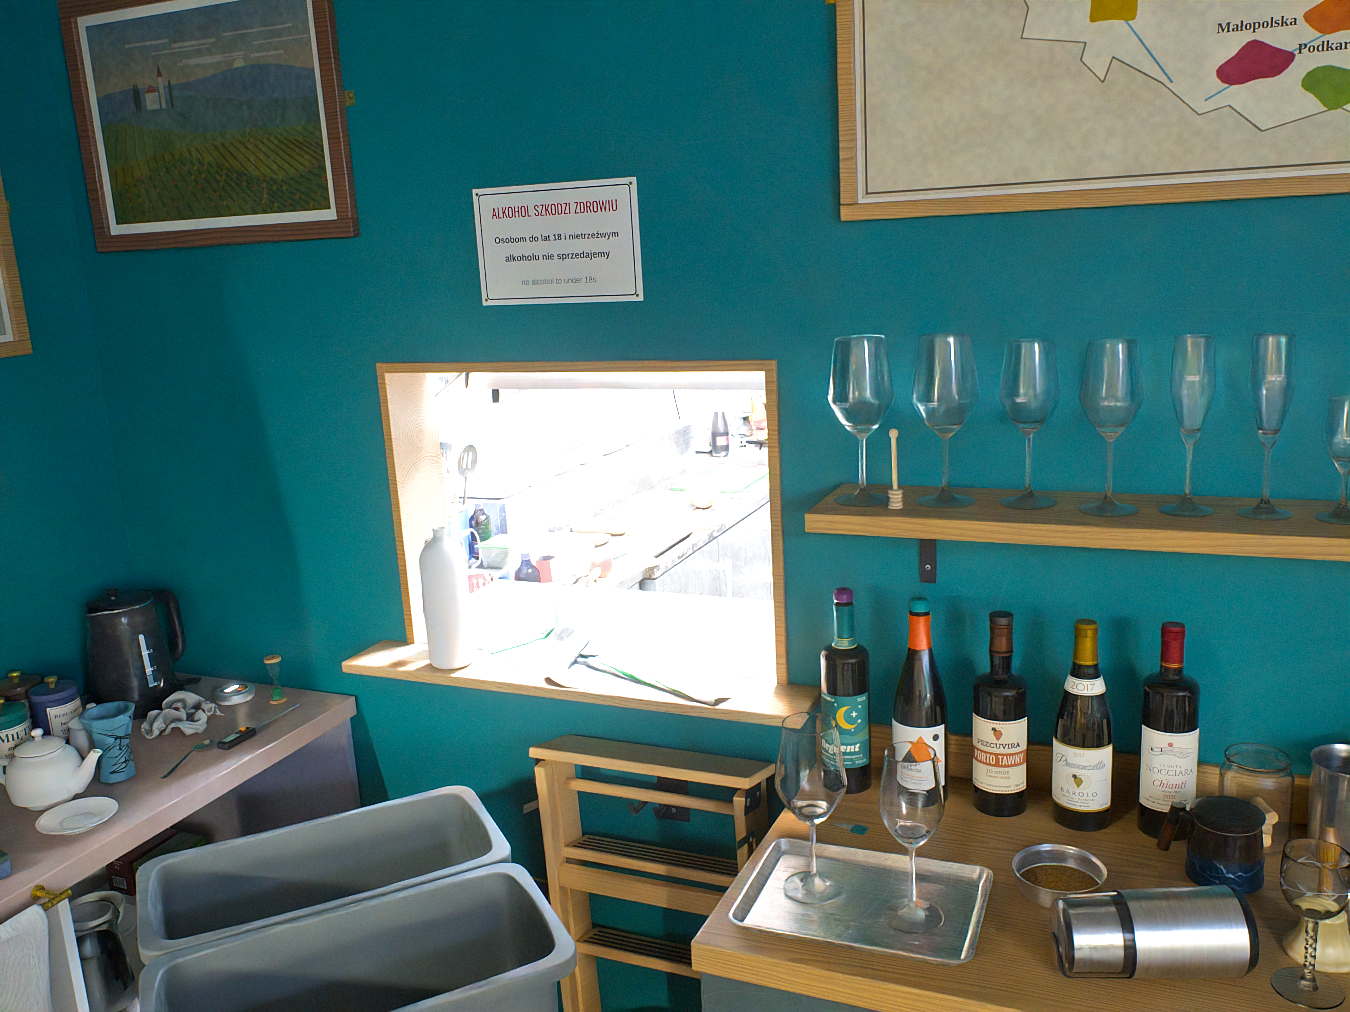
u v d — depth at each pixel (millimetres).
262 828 2475
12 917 1600
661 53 1772
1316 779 1532
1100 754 1624
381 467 2164
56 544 2321
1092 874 1536
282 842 1841
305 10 1996
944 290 1684
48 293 2282
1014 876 1552
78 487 2362
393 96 1975
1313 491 1552
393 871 1924
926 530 1570
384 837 1908
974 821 1698
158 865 1754
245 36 2057
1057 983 1333
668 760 1937
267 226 2117
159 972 1490
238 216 2154
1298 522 1449
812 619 1885
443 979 1682
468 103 1922
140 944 1553
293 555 2300
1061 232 1603
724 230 1795
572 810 2090
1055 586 1717
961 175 1630
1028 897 1493
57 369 2307
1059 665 1741
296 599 2324
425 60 1935
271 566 2330
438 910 1661
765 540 4024
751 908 1510
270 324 2192
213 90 2111
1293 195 1467
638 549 3308
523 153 1902
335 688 2336
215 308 2237
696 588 3482
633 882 1988
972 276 1664
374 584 2234
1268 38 1449
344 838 1882
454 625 2049
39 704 2100
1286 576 1588
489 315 1997
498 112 1903
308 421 2208
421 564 2037
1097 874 1525
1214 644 1646
